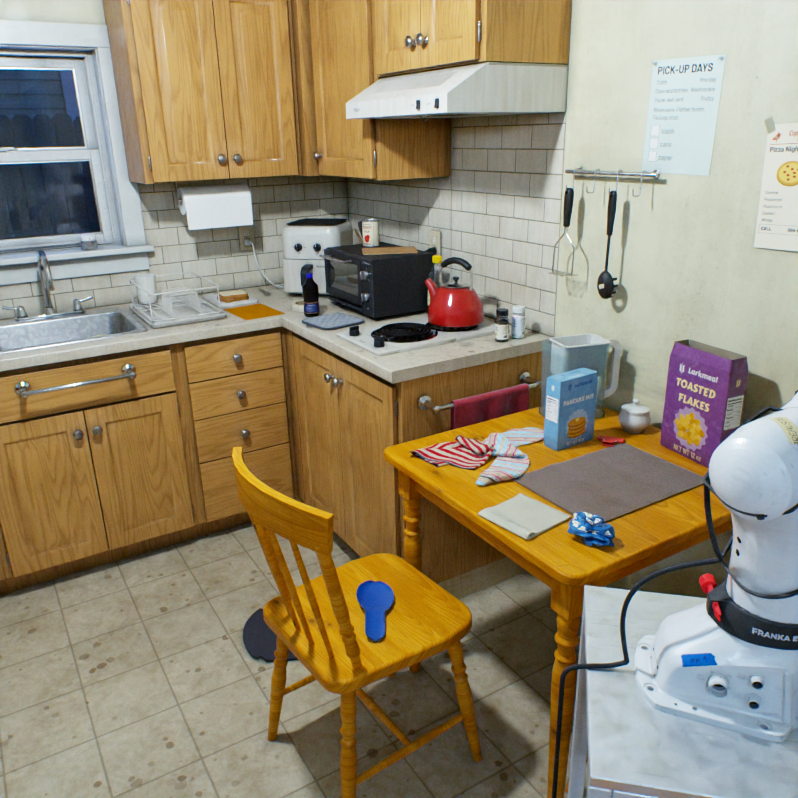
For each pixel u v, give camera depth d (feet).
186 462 9.166
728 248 5.950
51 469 8.266
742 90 5.583
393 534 7.745
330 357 8.239
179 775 6.152
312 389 8.902
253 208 10.688
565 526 5.177
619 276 7.000
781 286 5.626
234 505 9.632
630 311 6.969
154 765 6.256
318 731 6.572
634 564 5.181
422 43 7.064
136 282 9.470
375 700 6.916
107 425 8.477
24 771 6.227
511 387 7.508
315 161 9.750
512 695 6.937
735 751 2.767
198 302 9.066
